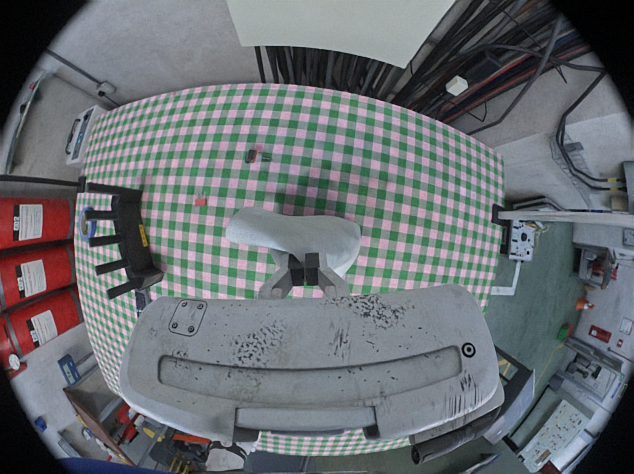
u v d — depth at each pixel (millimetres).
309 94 413
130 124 375
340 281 123
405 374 72
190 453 1039
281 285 129
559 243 1466
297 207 443
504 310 1445
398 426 53
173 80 783
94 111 486
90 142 356
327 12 266
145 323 84
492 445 775
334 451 547
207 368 74
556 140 313
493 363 64
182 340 81
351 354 80
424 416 54
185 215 426
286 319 94
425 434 56
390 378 72
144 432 1177
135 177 400
